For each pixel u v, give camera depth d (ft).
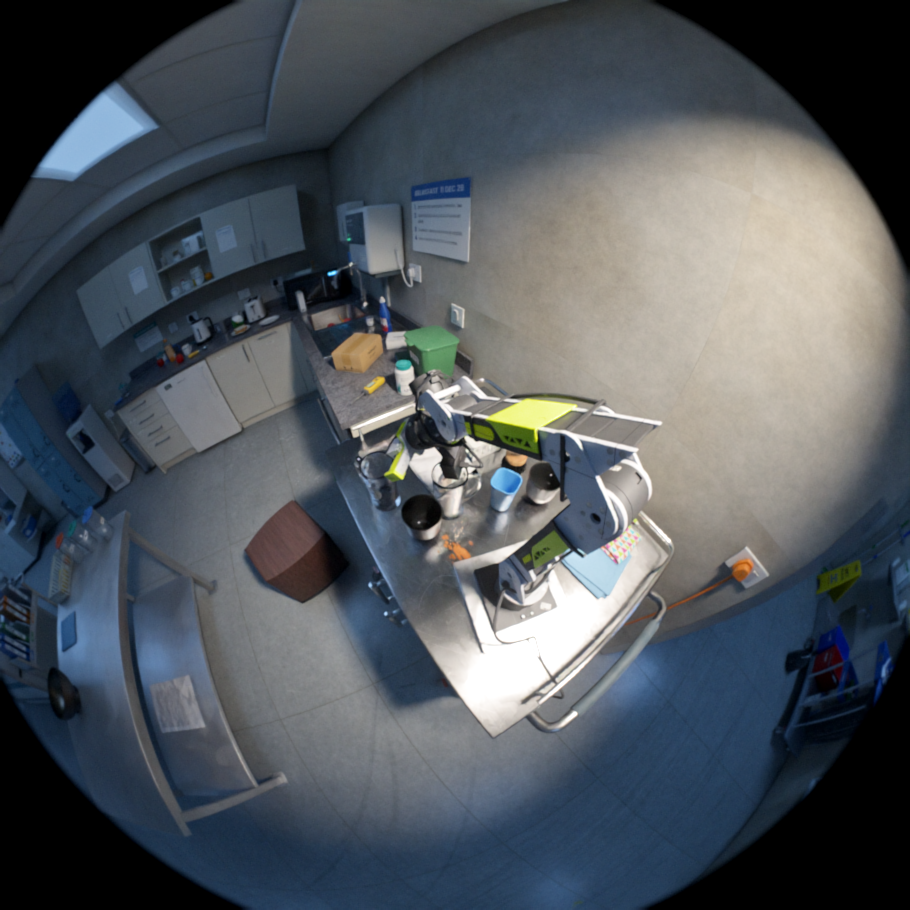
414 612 1.720
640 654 3.568
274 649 3.718
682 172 0.729
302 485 6.254
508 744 2.800
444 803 2.033
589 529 0.766
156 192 2.200
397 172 3.064
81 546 1.762
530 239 2.135
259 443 7.205
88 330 3.127
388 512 2.257
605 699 3.120
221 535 5.174
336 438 4.049
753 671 2.375
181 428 5.955
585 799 1.765
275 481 6.307
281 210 4.744
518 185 1.842
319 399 4.716
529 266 2.330
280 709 2.957
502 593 1.470
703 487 1.671
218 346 5.508
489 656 1.511
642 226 1.246
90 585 1.460
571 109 0.917
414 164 2.687
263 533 3.898
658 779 1.597
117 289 2.975
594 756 2.384
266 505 5.824
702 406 1.498
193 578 3.753
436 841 1.412
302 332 5.417
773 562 1.088
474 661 1.491
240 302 6.477
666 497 2.048
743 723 1.590
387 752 2.700
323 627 4.142
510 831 1.509
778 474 1.023
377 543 2.068
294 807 1.566
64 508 4.192
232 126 1.821
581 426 0.761
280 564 3.577
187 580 3.601
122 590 1.707
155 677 2.099
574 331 2.288
